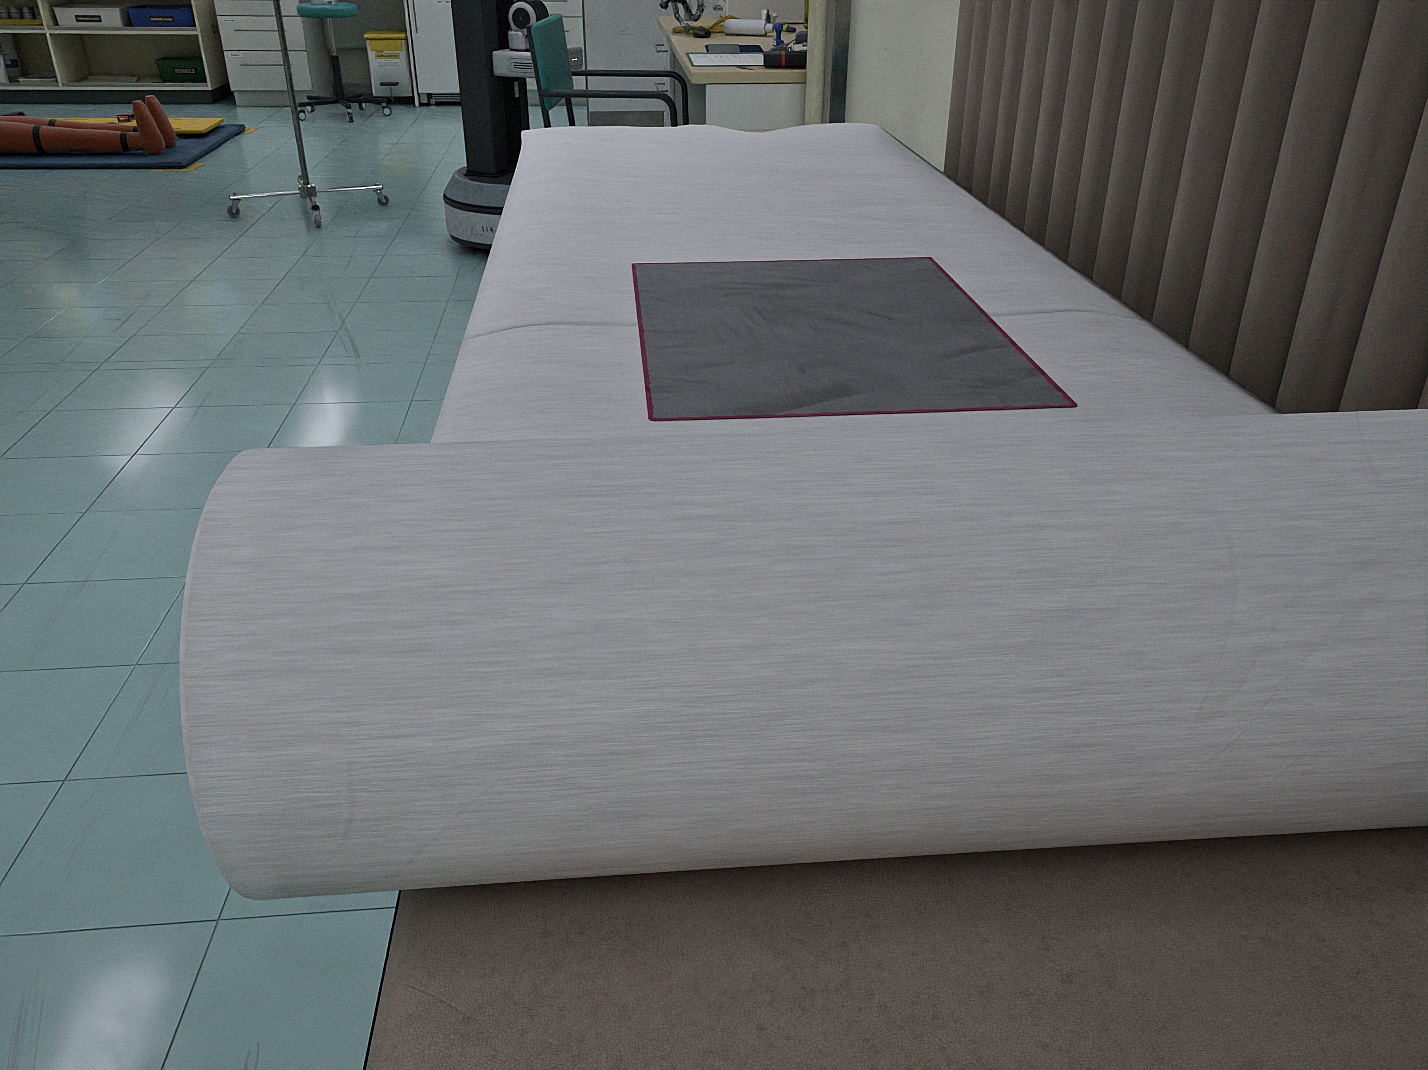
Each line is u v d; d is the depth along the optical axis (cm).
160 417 291.1
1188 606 34.8
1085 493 36.2
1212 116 100.9
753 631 33.7
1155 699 34.8
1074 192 132.9
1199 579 35.0
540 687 33.1
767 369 86.5
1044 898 40.5
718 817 35.0
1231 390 84.3
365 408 297.2
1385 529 36.0
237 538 33.8
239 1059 129.1
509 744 33.2
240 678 32.4
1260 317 94.1
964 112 166.2
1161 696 34.8
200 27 729.2
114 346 337.8
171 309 369.3
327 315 365.0
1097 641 34.5
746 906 40.1
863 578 34.3
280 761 32.7
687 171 152.8
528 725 33.2
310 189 482.8
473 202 416.4
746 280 107.5
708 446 38.0
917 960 38.1
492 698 33.0
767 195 140.1
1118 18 118.0
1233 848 42.6
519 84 430.6
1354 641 35.1
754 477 36.2
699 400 81.0
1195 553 35.3
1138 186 117.7
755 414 78.8
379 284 395.7
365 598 33.1
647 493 35.5
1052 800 36.0
